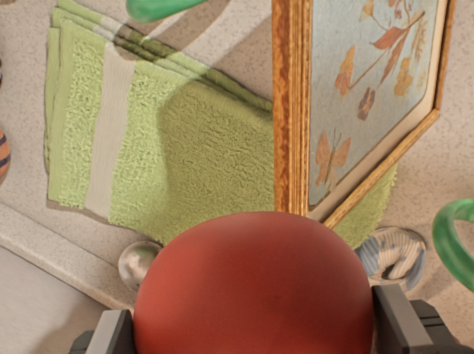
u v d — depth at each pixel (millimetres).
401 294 170
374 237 463
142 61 445
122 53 446
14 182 610
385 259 466
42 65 516
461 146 410
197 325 160
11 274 610
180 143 473
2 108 562
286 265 159
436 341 155
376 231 465
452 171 422
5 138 571
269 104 442
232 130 444
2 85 546
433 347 142
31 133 564
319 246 166
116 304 591
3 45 521
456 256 377
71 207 557
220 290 158
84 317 599
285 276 157
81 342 176
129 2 375
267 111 443
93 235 605
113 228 588
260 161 452
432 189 435
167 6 358
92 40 452
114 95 472
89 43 455
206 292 159
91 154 515
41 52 509
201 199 492
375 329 180
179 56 451
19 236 610
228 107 436
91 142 509
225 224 171
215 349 160
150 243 559
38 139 565
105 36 460
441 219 393
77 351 172
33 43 507
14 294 597
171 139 475
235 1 419
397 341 151
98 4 463
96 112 489
